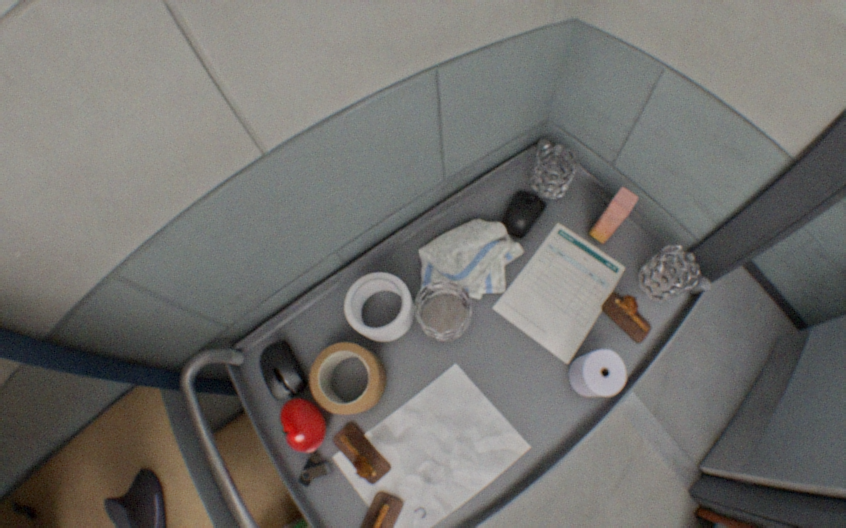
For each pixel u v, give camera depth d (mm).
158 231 255
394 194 473
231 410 677
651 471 937
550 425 388
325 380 421
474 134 480
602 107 460
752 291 1207
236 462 636
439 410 413
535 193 568
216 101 212
